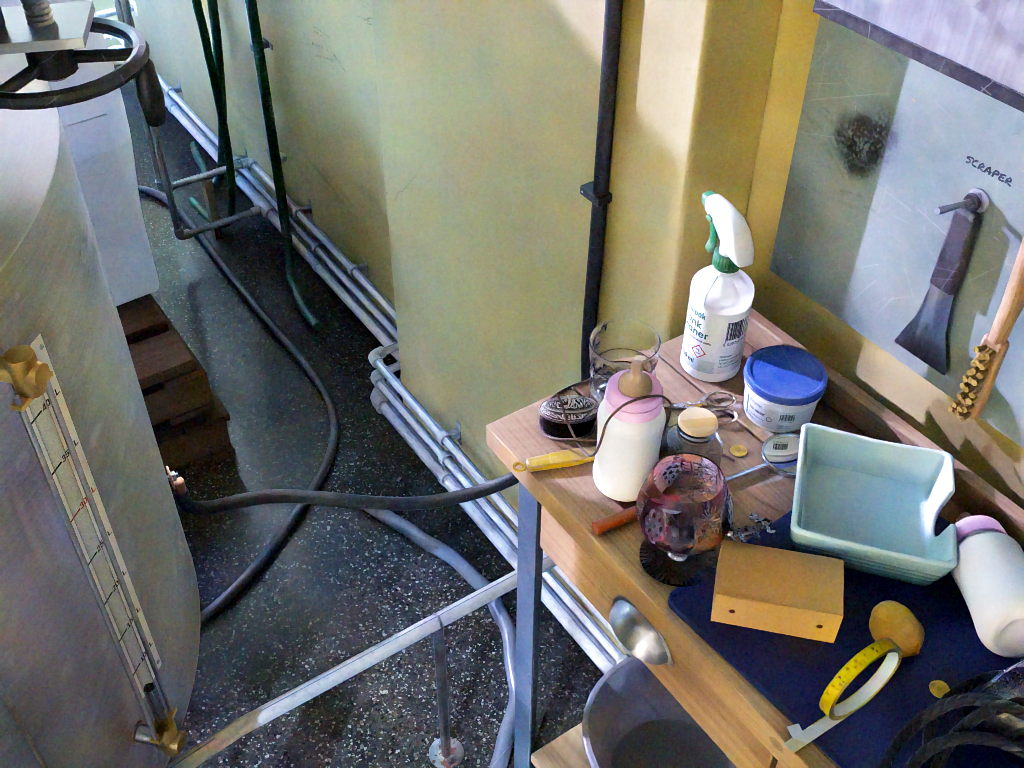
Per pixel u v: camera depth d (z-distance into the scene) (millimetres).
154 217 3214
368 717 1987
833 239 1291
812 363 1269
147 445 1320
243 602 2177
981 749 966
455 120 1757
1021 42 854
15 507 974
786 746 966
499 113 1631
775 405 1237
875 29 965
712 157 1318
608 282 1552
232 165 2921
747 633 1057
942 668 1029
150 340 2345
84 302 1091
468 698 2019
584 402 1244
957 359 1200
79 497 1070
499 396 2019
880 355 1320
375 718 1986
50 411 999
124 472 1200
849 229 1263
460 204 1856
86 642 1133
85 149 2161
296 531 2316
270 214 3054
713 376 1326
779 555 1066
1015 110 1025
